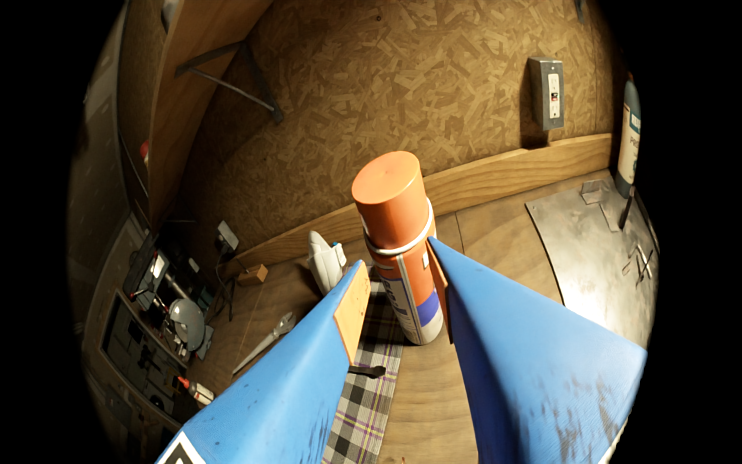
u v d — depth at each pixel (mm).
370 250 193
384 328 349
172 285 811
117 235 918
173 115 219
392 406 258
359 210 169
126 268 1079
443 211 437
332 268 425
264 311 585
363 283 92
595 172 193
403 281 191
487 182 360
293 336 50
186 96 224
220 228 664
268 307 586
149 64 214
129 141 451
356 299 78
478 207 396
